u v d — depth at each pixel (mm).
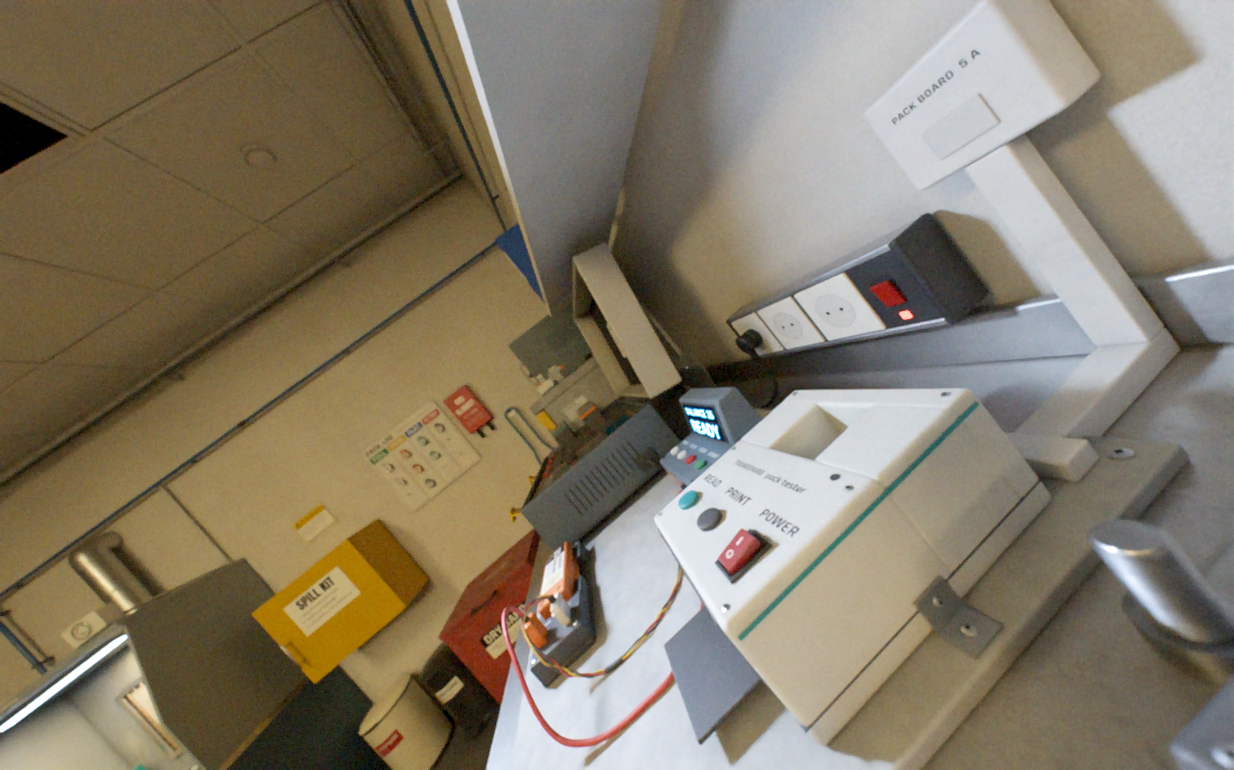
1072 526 182
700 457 480
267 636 1804
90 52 967
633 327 681
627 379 1209
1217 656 121
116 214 1291
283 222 1746
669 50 413
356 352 2088
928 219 303
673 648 271
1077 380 238
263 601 1897
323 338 2070
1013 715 151
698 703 222
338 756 1710
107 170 1180
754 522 220
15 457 1833
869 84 284
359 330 2096
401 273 2141
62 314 1440
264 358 2026
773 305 491
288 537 1997
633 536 510
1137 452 190
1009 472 193
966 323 330
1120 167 213
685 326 940
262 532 1983
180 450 1953
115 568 1796
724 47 359
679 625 307
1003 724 151
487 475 2146
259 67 1220
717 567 208
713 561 215
